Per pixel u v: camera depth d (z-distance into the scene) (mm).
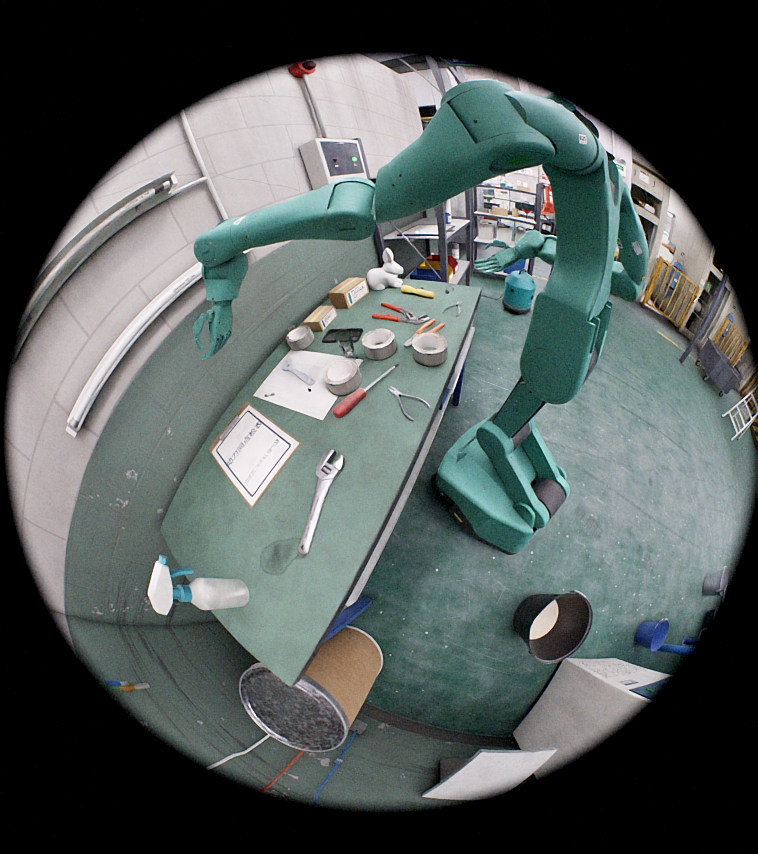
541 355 383
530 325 363
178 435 573
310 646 319
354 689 466
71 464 201
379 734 416
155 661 241
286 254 694
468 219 1315
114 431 346
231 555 444
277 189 474
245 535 468
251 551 445
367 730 435
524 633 616
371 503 465
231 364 699
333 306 832
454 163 112
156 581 194
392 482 480
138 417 420
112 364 268
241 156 262
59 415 153
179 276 387
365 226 252
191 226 323
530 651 507
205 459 618
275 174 418
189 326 496
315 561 418
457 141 84
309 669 460
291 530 460
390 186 170
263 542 453
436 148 101
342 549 424
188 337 508
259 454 577
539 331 352
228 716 228
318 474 502
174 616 536
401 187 166
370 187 214
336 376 665
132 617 316
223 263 315
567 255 224
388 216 226
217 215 370
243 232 250
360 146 540
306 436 582
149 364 414
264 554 438
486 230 1979
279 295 766
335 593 378
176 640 443
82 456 241
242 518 492
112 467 348
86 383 222
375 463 509
